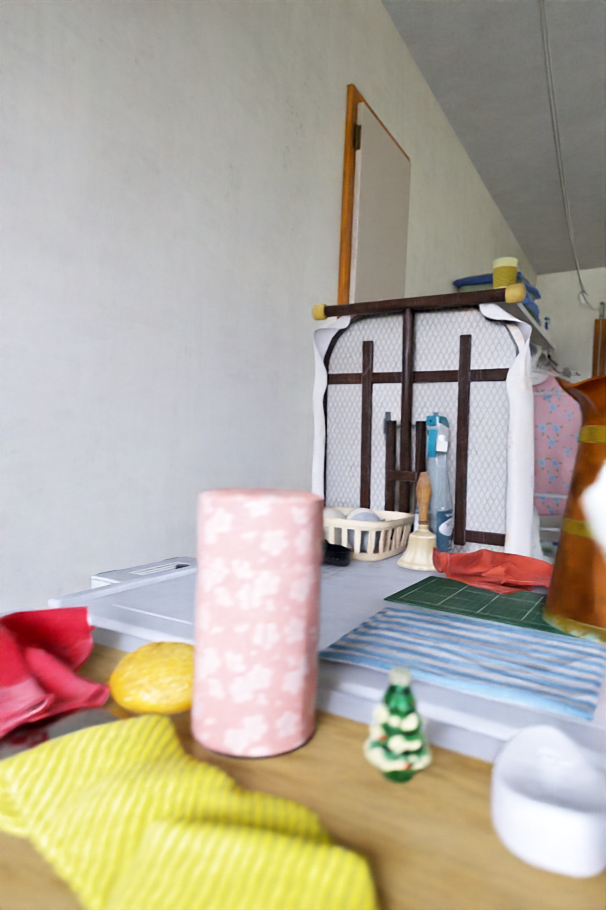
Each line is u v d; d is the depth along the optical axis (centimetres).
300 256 137.6
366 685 48.2
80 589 87.5
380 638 58.5
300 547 35.3
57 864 25.4
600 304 384.6
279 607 34.7
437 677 48.5
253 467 124.6
